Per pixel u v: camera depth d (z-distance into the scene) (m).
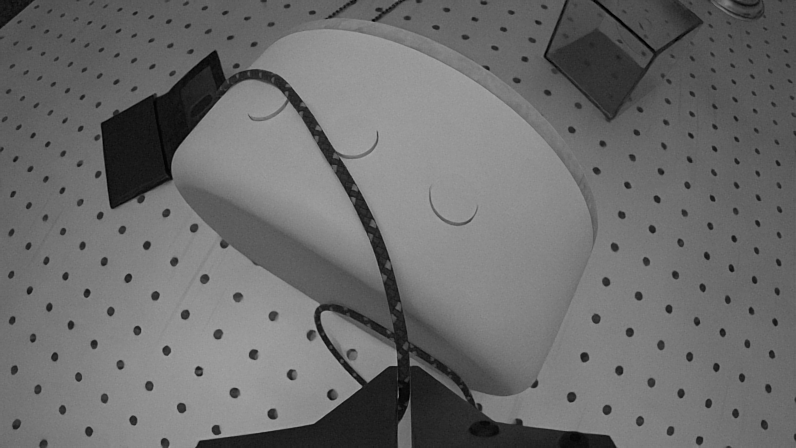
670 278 0.255
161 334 0.235
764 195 0.283
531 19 0.341
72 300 0.239
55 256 0.250
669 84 0.322
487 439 0.075
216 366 0.229
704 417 0.219
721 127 0.307
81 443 0.204
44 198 0.267
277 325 0.240
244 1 0.344
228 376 0.228
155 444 0.209
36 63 0.321
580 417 0.222
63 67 0.318
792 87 0.335
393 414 0.089
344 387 0.228
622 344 0.239
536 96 0.308
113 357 0.227
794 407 0.220
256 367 0.230
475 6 0.344
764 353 0.234
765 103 0.323
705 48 0.346
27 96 0.306
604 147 0.293
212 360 0.231
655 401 0.225
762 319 0.244
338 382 0.229
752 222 0.273
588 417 0.222
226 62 0.315
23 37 0.336
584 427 0.220
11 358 0.220
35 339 0.232
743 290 0.252
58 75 0.315
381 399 0.098
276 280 0.250
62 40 0.333
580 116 0.302
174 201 0.268
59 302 0.238
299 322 0.241
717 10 0.374
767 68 0.343
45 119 0.295
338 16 0.335
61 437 0.204
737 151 0.299
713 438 0.213
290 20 0.333
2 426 0.204
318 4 0.341
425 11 0.340
